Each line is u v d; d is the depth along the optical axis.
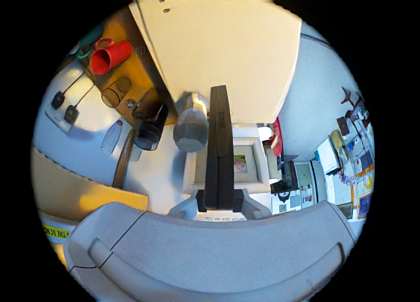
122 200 0.169
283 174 2.737
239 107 0.279
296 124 1.237
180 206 0.072
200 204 0.085
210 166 0.076
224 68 0.168
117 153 0.368
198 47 0.120
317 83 0.394
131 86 0.227
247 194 0.080
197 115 0.193
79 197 0.067
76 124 0.133
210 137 0.085
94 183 0.104
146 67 0.178
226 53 0.130
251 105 0.263
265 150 1.375
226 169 0.072
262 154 0.307
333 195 1.048
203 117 0.204
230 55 0.133
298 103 0.855
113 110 0.308
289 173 2.581
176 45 0.111
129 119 0.379
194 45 0.115
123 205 0.059
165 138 0.438
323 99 0.518
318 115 0.827
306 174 2.435
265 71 0.149
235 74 0.179
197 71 0.180
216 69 0.173
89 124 0.196
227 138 0.082
